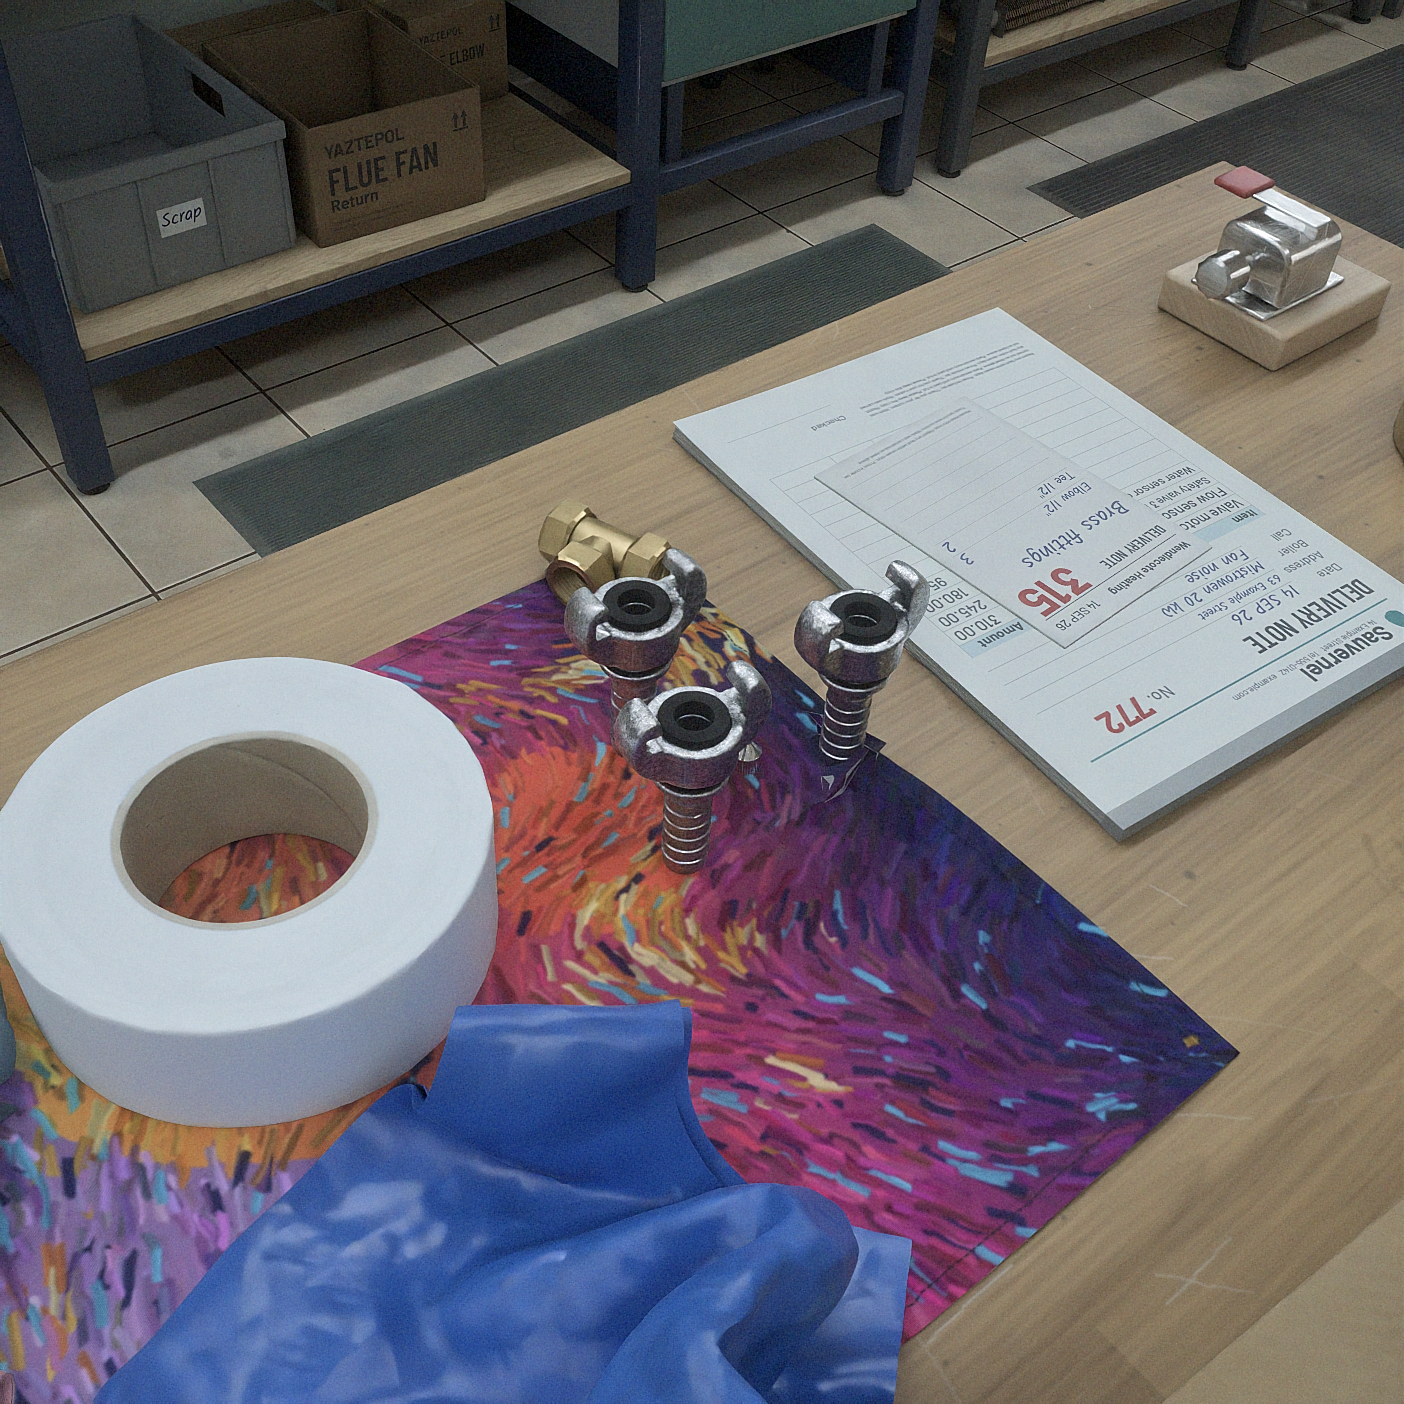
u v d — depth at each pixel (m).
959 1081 0.516
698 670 0.645
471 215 2.142
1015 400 0.785
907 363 0.803
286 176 1.998
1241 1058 0.530
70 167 2.166
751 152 2.385
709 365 2.268
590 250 2.487
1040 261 0.897
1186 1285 0.473
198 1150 0.485
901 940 0.554
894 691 0.645
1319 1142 0.509
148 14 2.251
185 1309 0.444
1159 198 0.957
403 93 2.225
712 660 0.649
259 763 0.542
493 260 2.449
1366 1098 0.521
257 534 1.956
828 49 2.528
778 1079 0.513
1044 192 2.693
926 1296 0.465
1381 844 0.600
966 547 0.699
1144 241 0.919
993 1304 0.466
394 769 0.526
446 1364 0.440
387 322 2.312
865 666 0.557
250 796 0.553
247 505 1.994
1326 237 0.822
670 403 0.780
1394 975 0.557
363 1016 0.471
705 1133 0.498
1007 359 0.810
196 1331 0.439
